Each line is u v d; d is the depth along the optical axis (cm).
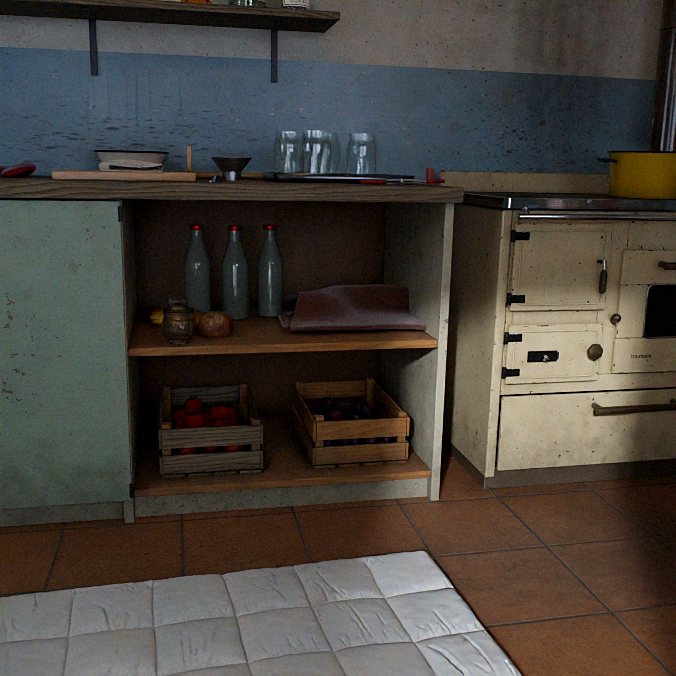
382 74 250.0
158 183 181.2
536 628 159.0
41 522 199.6
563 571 182.0
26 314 182.8
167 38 234.0
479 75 256.9
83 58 230.2
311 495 214.2
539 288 212.3
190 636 148.9
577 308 216.2
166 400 241.2
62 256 181.7
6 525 197.8
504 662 143.5
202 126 241.6
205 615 157.6
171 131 240.0
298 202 250.7
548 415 222.0
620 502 220.7
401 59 250.3
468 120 259.4
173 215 243.2
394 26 247.6
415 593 167.1
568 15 259.0
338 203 253.6
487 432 221.0
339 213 254.4
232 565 181.5
